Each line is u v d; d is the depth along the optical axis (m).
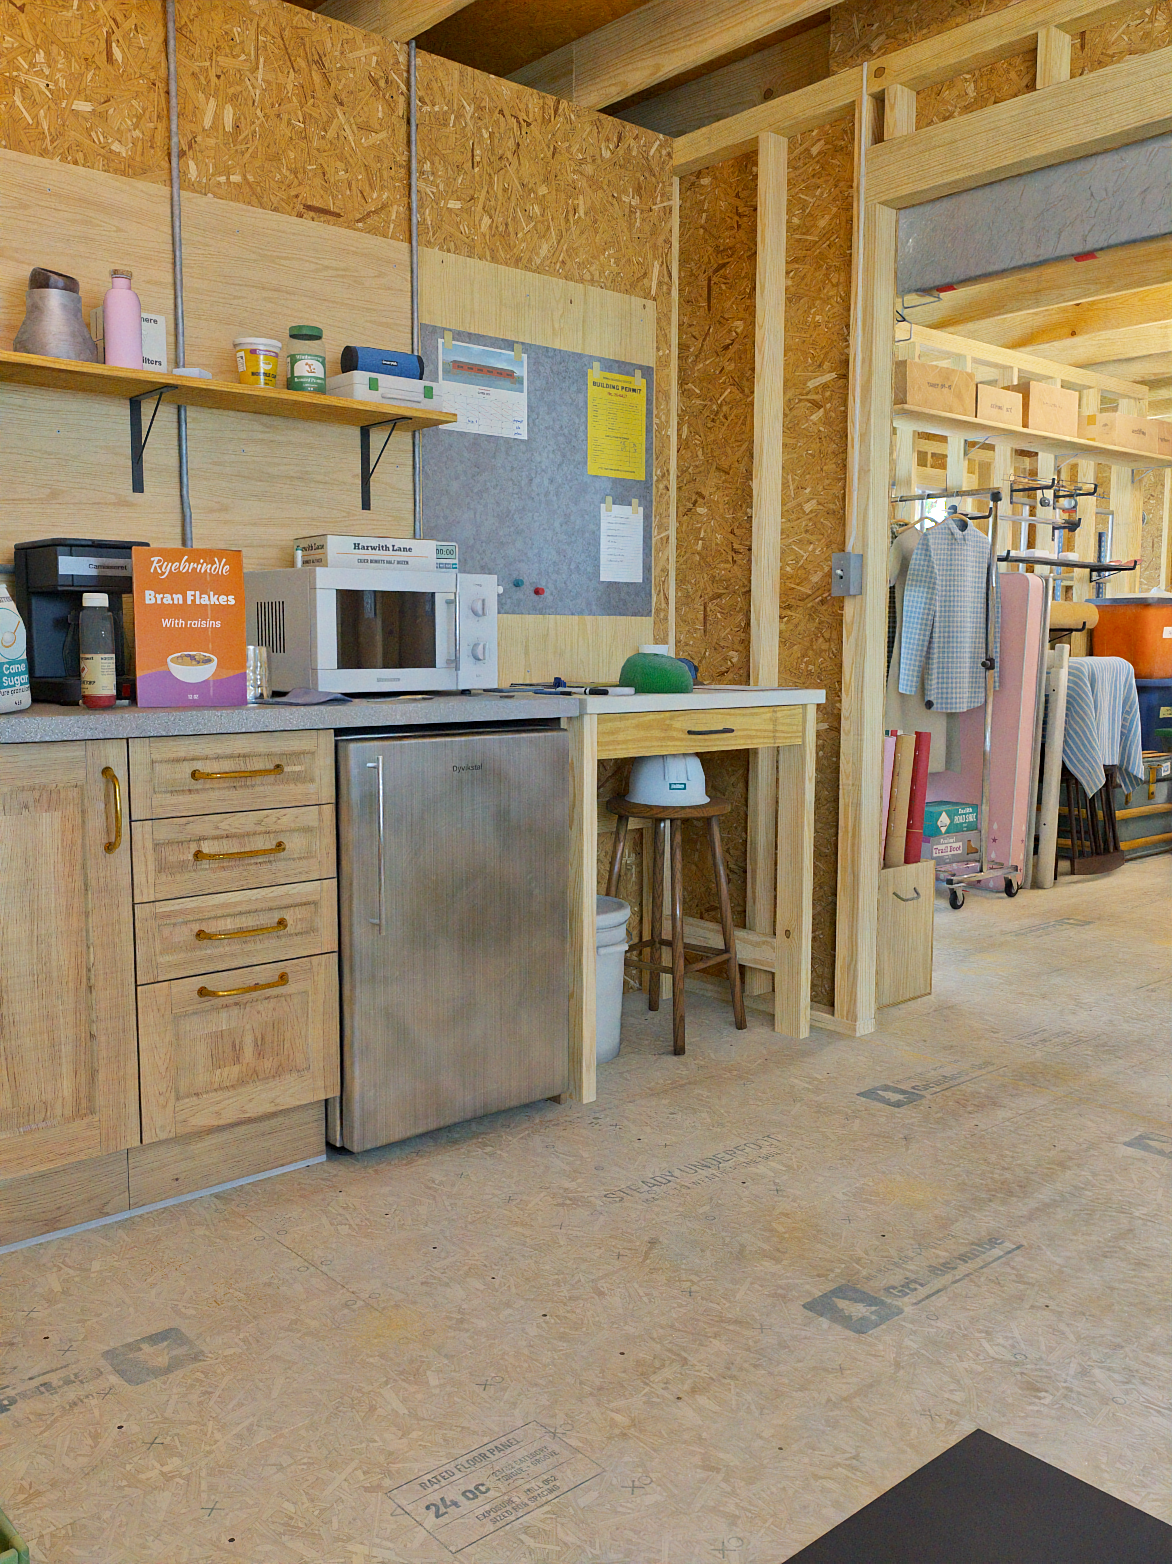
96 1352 1.943
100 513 2.776
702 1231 2.346
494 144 3.364
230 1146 2.522
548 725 2.900
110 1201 2.374
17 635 2.181
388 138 3.164
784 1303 2.092
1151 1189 2.532
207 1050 2.404
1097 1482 1.649
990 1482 1.641
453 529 3.360
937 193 3.201
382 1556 1.512
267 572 2.835
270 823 2.449
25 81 2.622
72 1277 2.171
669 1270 2.201
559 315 3.530
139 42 2.761
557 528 3.582
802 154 3.525
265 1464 1.680
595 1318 2.044
